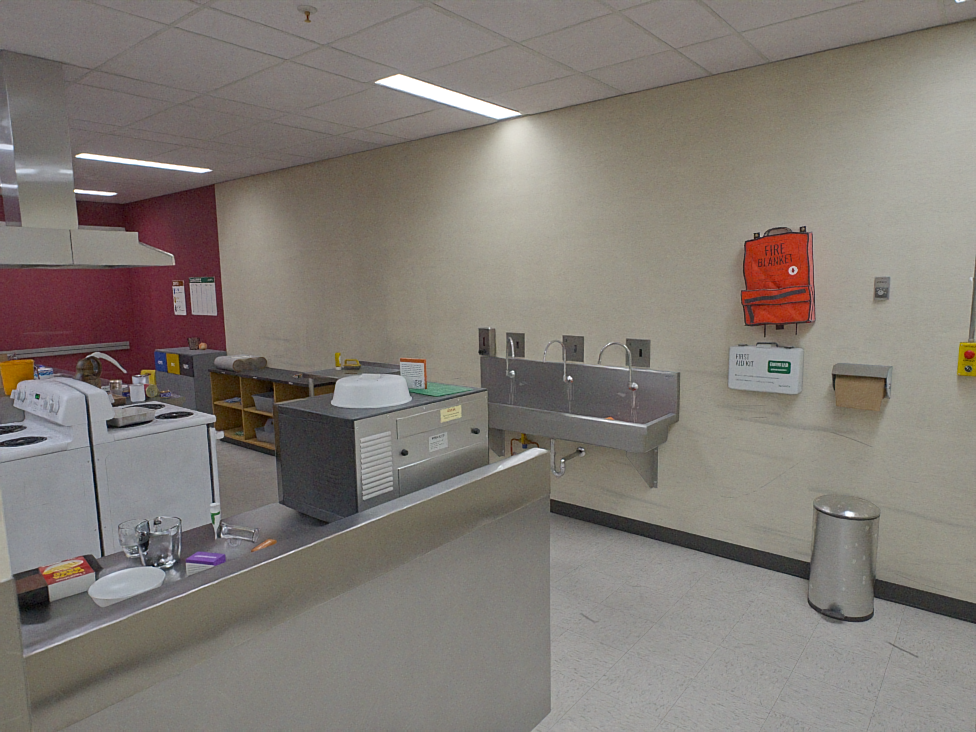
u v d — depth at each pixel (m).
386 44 2.929
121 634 1.179
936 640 2.850
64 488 3.011
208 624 1.311
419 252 5.037
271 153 5.339
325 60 3.127
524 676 2.257
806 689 2.528
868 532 2.955
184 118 4.172
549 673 2.389
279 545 1.492
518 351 4.514
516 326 4.506
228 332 7.077
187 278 7.543
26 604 1.460
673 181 3.664
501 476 2.061
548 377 4.325
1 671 0.592
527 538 2.208
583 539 4.016
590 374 4.111
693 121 3.553
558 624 3.033
